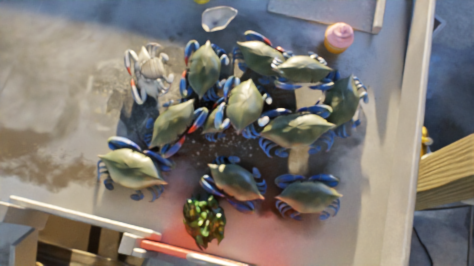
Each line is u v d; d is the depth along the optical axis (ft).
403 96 2.724
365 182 2.608
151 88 2.690
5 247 2.562
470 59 6.053
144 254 2.051
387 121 2.739
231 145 2.671
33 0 2.995
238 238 2.491
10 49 2.869
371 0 3.009
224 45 2.901
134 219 2.519
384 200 2.574
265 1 3.018
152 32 2.926
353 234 2.507
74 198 2.554
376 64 2.869
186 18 2.965
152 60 2.741
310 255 2.466
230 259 2.457
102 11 2.974
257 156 2.650
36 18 2.949
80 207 2.537
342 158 2.655
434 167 2.870
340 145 2.683
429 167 2.948
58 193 2.562
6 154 2.633
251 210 2.486
